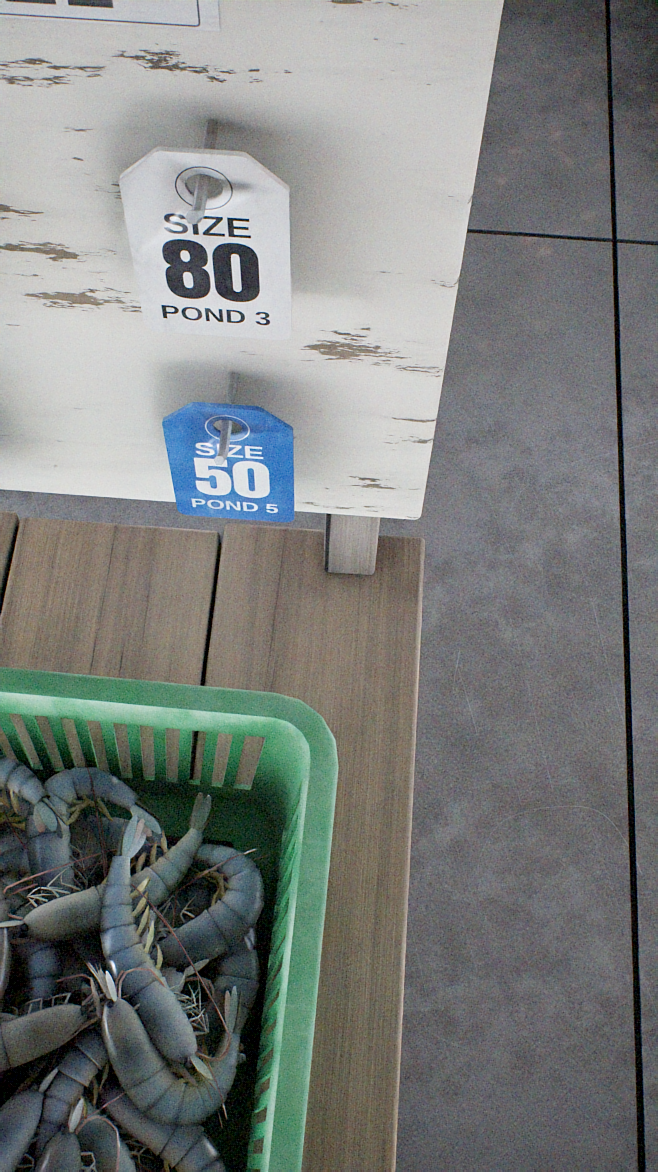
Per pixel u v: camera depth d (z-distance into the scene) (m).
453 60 0.398
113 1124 0.597
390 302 0.503
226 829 0.682
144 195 0.425
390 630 0.738
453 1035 1.424
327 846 0.591
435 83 0.406
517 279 1.890
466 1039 1.422
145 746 0.706
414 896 1.491
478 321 1.856
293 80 0.409
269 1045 0.586
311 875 0.585
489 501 1.724
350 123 0.423
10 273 0.505
